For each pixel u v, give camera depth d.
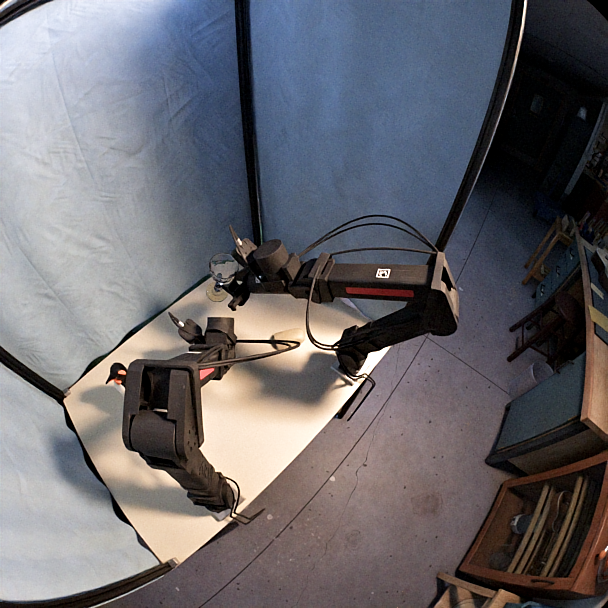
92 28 0.252
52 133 0.347
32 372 0.546
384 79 0.398
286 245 0.950
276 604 0.907
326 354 0.798
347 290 0.501
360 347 0.626
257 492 0.573
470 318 1.971
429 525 1.142
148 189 0.603
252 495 0.568
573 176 2.911
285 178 0.747
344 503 1.251
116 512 1.128
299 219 0.828
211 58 0.488
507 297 2.116
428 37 0.285
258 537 1.136
